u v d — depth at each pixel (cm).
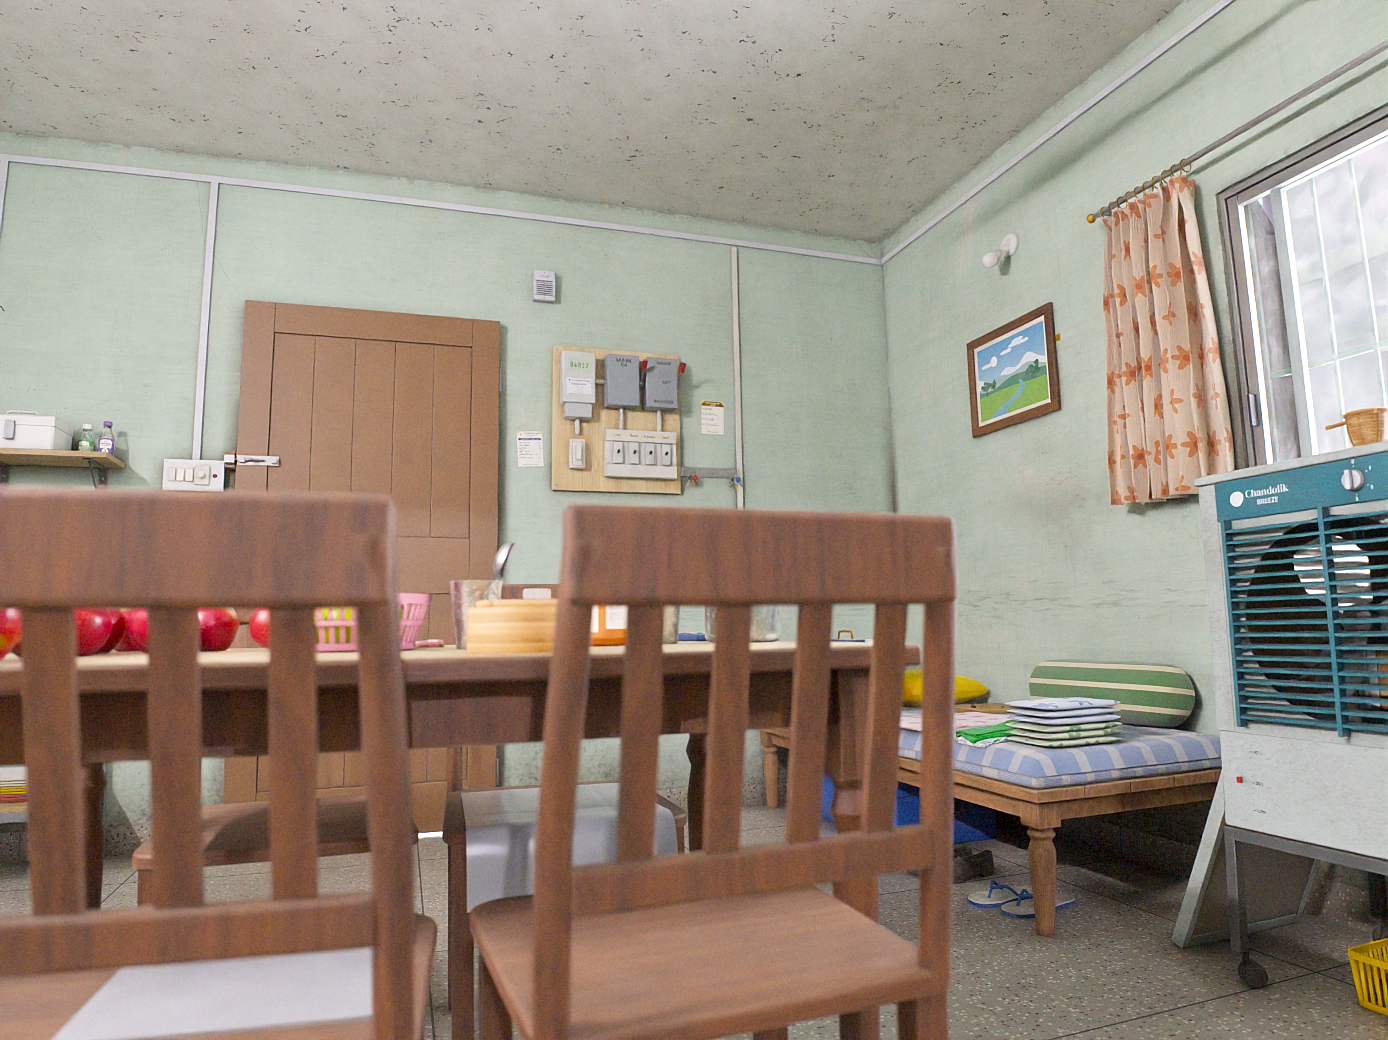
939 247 381.2
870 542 79.2
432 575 337.7
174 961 60.0
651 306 386.0
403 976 64.4
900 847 81.7
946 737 82.9
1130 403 264.3
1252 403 236.1
